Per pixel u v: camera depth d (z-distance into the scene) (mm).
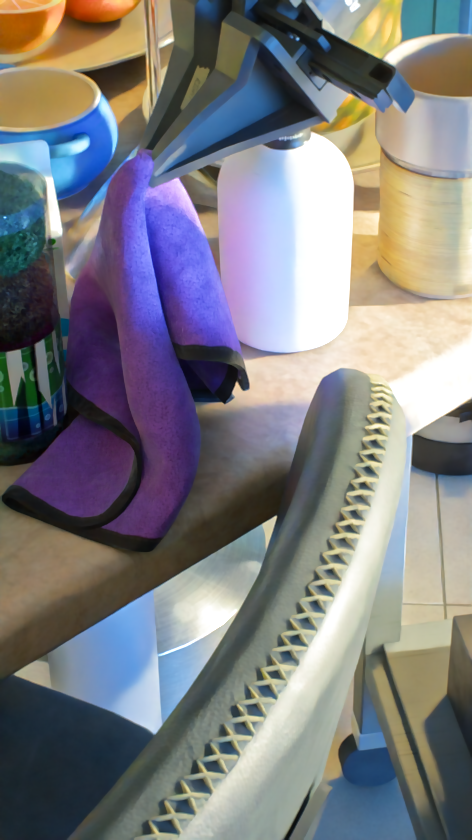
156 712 1240
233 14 696
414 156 836
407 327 867
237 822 487
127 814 471
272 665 518
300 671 520
